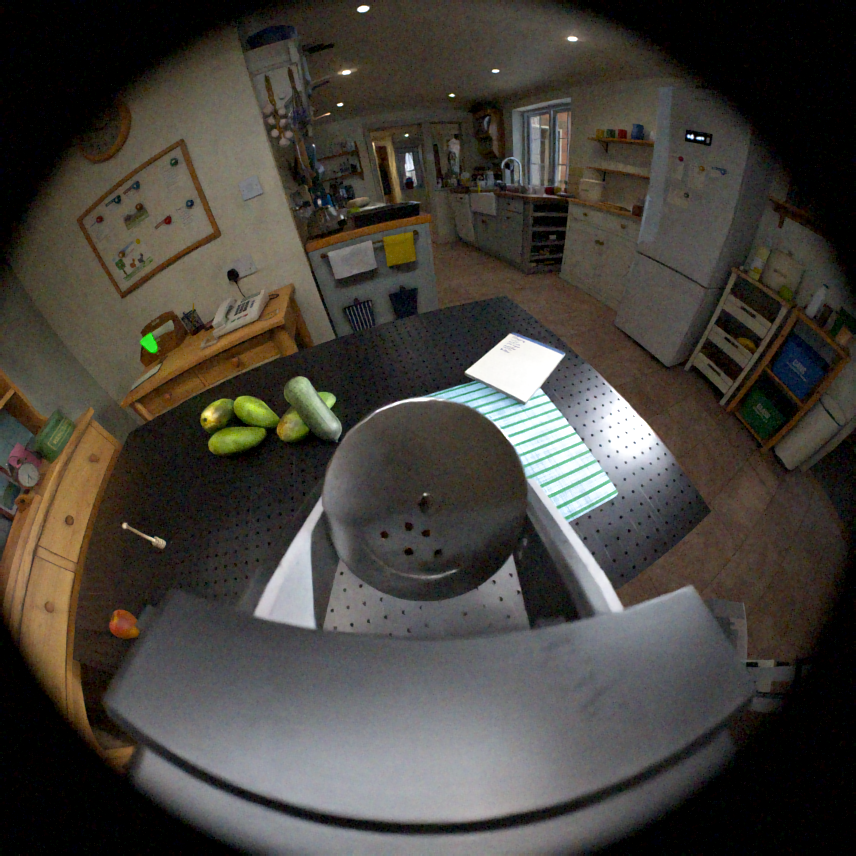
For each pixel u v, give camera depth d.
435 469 0.075
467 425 0.077
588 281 2.139
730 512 0.792
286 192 0.773
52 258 0.356
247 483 0.466
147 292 0.760
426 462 0.075
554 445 0.430
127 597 0.310
